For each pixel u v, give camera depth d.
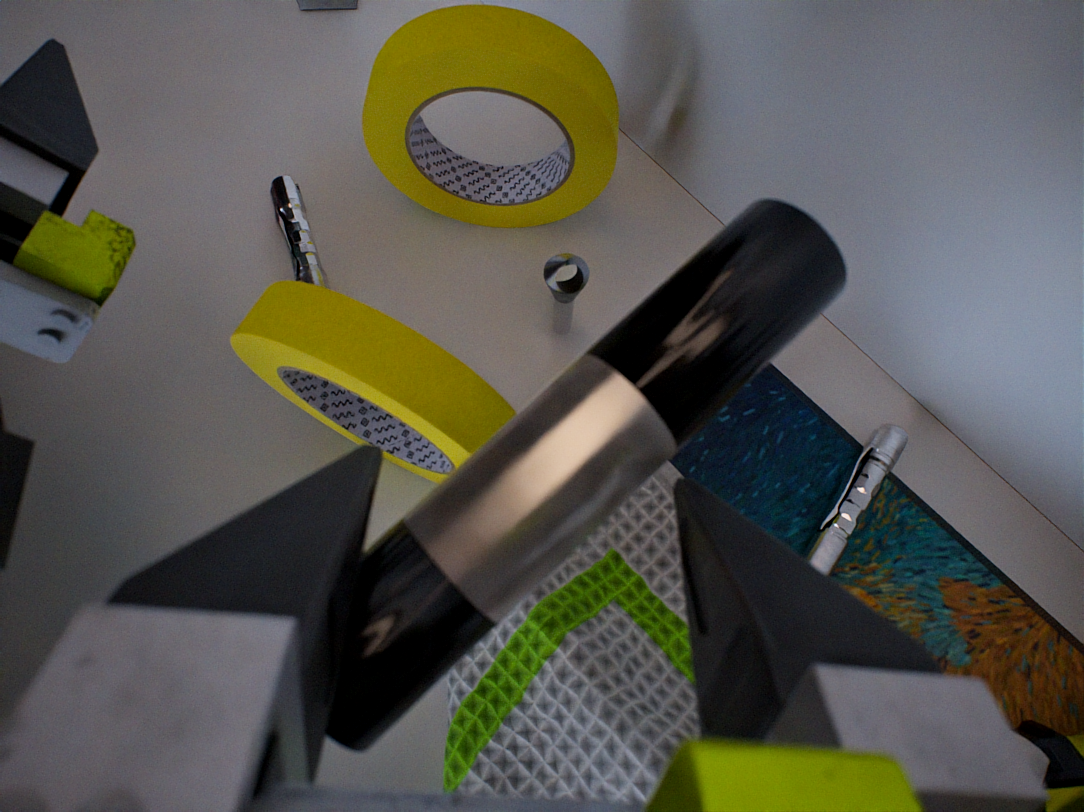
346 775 0.287
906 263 0.304
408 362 0.229
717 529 0.129
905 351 0.338
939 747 0.080
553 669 0.265
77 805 0.061
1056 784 0.251
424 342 0.232
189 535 0.322
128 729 0.067
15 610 0.309
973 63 0.231
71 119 0.203
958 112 0.245
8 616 0.308
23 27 0.438
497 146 0.410
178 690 0.070
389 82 0.296
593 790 0.251
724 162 0.359
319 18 0.445
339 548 0.106
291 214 0.373
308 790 0.078
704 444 0.342
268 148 0.406
